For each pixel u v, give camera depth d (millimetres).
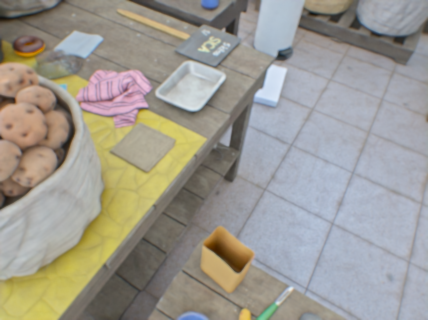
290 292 957
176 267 1491
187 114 984
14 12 1224
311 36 2768
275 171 1862
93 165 671
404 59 2567
